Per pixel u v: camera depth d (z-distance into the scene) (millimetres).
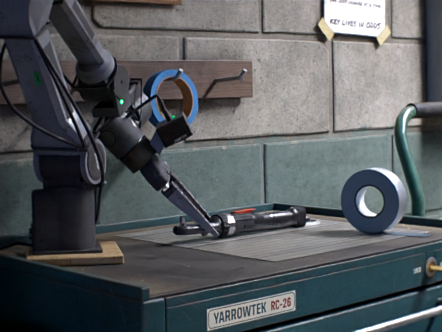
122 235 1573
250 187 1930
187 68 1775
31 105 1290
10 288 1307
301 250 1401
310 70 2032
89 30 1365
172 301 1127
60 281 1221
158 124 1504
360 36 2140
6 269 1313
